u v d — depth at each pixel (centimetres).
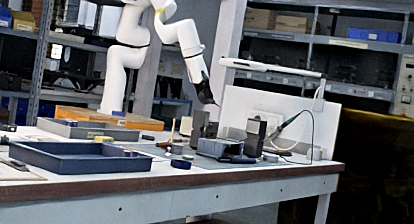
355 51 612.4
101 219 139.4
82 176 135.9
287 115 279.1
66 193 127.2
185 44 226.7
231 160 199.4
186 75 745.6
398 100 536.0
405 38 568.6
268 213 521.7
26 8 947.4
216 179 176.4
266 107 285.7
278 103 282.1
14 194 115.6
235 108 295.6
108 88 267.5
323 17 643.9
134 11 262.2
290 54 655.0
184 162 176.2
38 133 195.8
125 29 263.8
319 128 269.5
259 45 687.9
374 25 610.9
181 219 447.1
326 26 641.4
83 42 384.7
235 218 480.7
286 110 279.5
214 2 727.0
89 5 851.0
